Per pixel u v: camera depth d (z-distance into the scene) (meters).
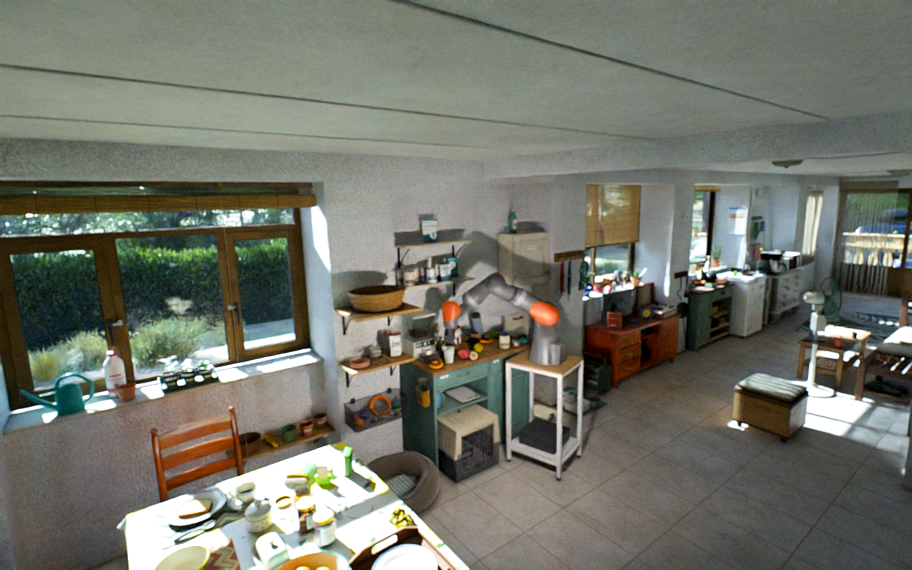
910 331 4.854
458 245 3.679
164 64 0.931
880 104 1.489
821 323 4.317
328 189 2.747
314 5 0.645
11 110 1.355
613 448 3.506
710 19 0.737
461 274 3.731
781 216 7.677
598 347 4.683
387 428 3.197
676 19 0.735
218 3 0.650
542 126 1.834
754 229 6.416
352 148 2.514
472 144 2.425
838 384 4.494
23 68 0.930
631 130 1.998
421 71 1.015
